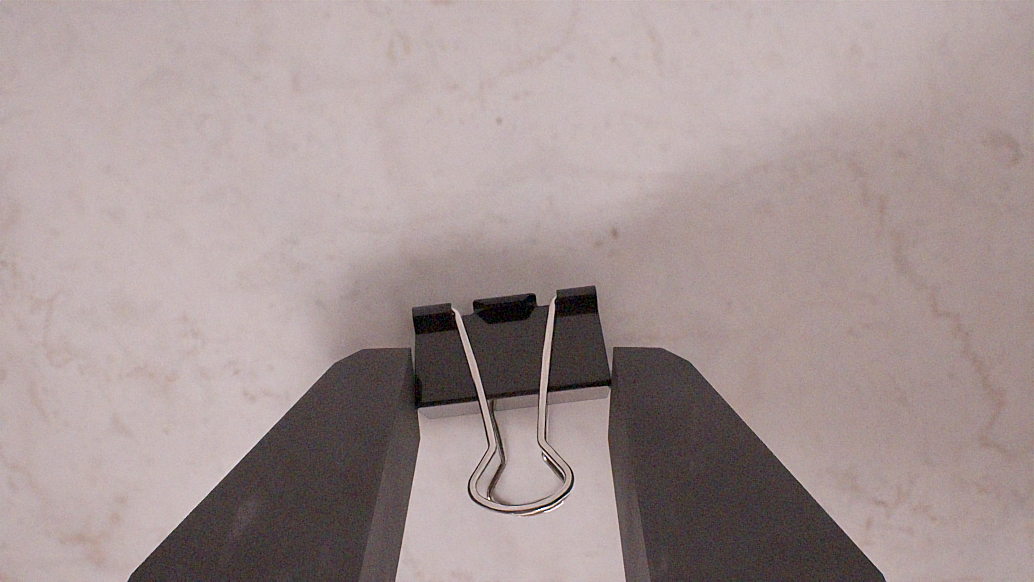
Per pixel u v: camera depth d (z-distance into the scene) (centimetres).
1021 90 17.4
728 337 17.9
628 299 17.8
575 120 17.5
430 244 17.7
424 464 18.1
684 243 17.7
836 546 11.6
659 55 17.4
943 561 18.2
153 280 17.8
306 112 17.5
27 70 17.4
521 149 17.5
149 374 18.0
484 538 18.3
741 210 17.6
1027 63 17.3
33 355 18.0
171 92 17.5
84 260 17.8
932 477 18.1
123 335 17.9
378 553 12.6
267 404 18.0
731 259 17.7
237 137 17.5
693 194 17.6
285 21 17.3
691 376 15.2
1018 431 18.0
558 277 17.8
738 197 17.6
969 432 18.0
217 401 18.0
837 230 17.6
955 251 17.7
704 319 17.8
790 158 17.5
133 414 18.1
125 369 18.0
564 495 14.2
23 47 17.4
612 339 17.9
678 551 11.5
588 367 16.1
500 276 17.8
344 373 15.4
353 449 13.5
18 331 17.9
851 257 17.7
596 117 17.5
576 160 17.6
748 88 17.4
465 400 15.9
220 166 17.6
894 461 18.1
